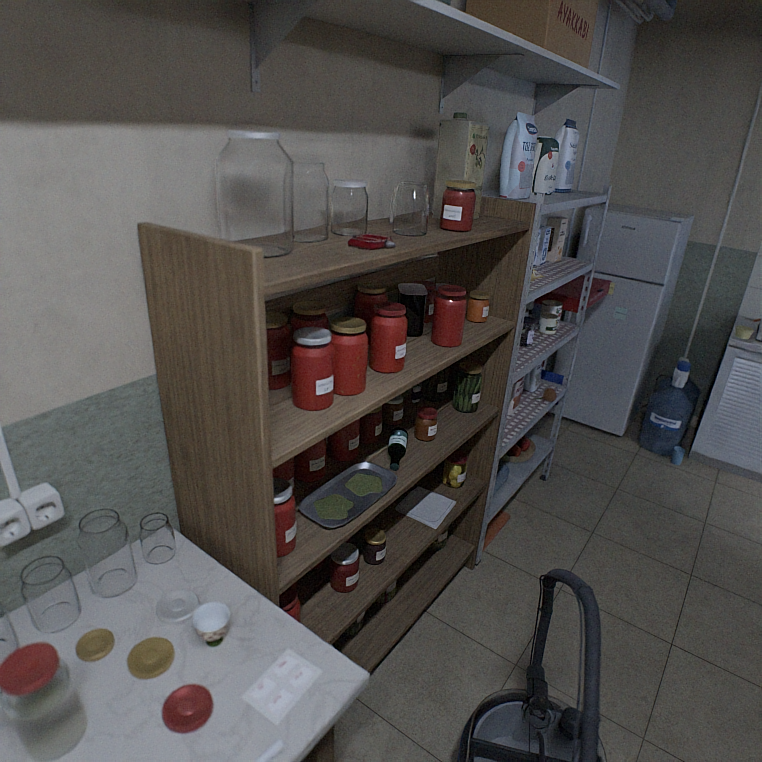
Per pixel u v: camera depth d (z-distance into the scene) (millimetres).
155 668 933
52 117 845
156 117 988
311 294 1470
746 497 2990
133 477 1193
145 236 1012
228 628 1037
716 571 2439
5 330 886
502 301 1883
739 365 2958
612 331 3306
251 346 916
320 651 1003
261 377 933
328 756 1081
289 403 1238
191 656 974
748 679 1915
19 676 730
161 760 800
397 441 1658
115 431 1121
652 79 3232
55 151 865
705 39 2996
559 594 2284
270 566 1124
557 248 2452
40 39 794
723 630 2126
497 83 1980
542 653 1603
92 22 846
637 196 3510
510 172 1872
